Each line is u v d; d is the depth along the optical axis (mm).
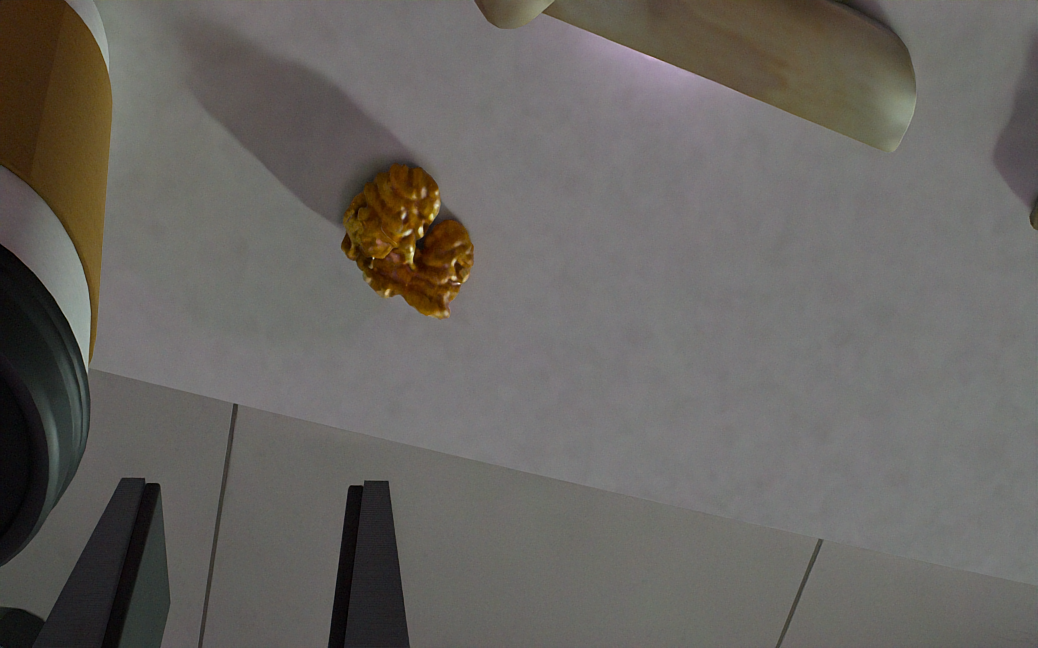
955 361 473
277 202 441
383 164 436
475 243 449
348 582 205
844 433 485
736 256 453
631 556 1828
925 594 1870
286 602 1850
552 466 488
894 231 450
